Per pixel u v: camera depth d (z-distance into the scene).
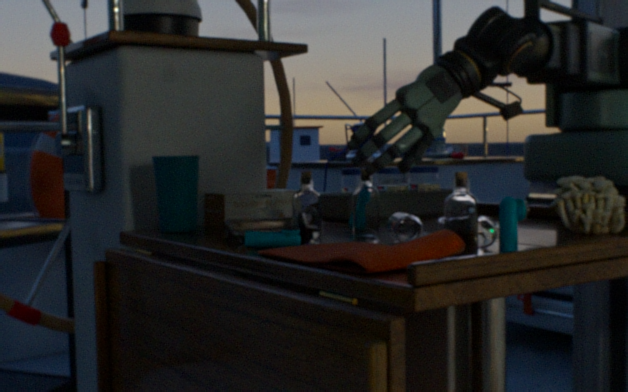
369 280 0.814
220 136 1.506
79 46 1.488
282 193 1.446
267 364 0.933
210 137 1.494
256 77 1.544
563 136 1.438
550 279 0.866
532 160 1.499
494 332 0.894
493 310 0.892
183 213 1.316
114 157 1.432
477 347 0.900
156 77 1.429
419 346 0.966
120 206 1.422
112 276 1.337
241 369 0.986
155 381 1.211
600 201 1.182
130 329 1.283
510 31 1.034
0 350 3.443
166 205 1.313
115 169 1.432
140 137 1.417
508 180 4.074
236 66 1.518
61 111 1.490
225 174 1.516
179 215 1.314
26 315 1.700
